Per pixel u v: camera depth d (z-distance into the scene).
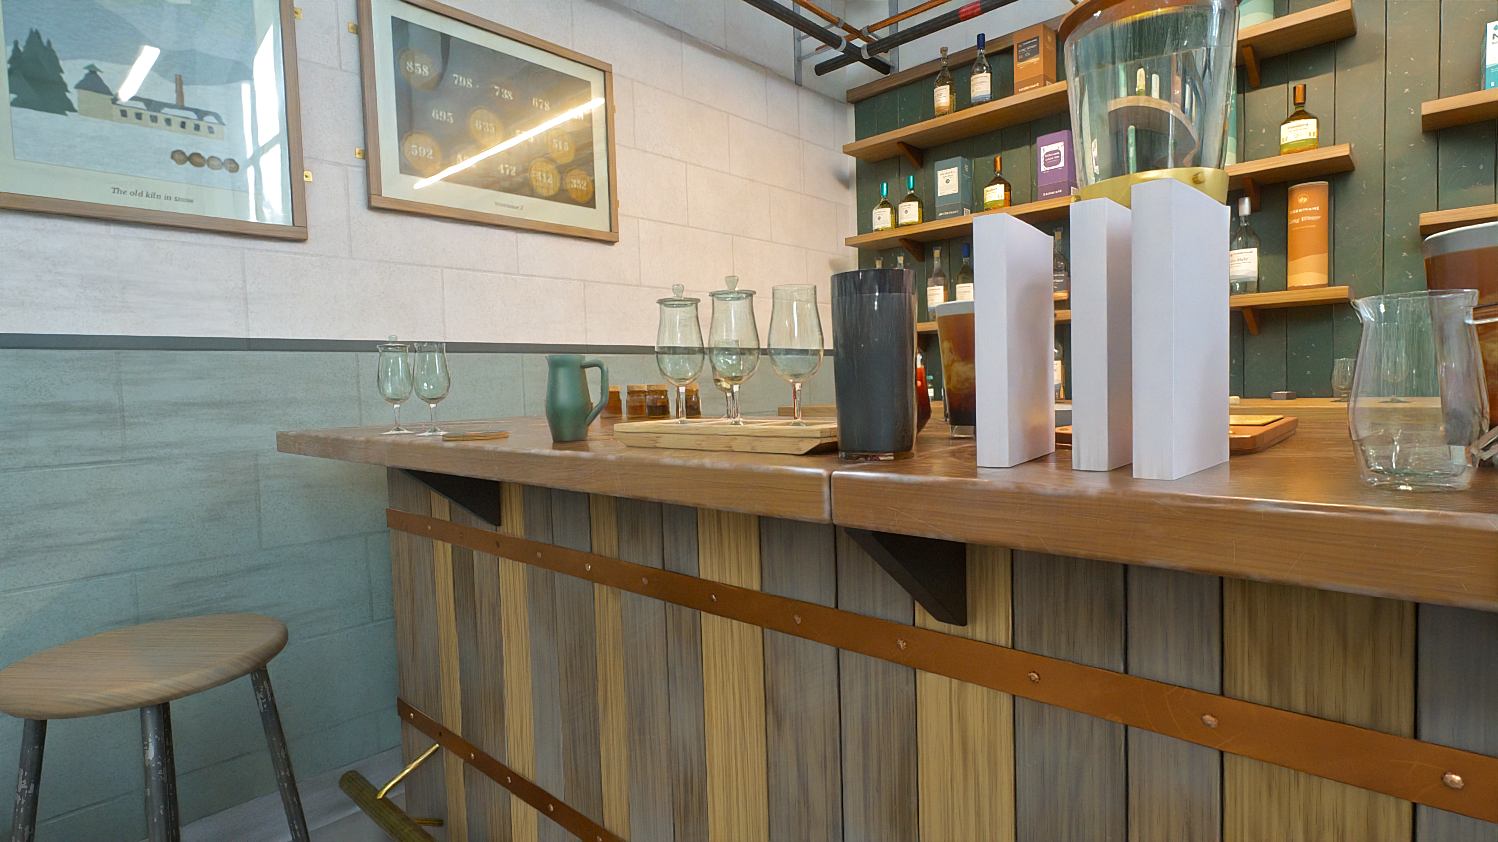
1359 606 0.525
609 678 1.144
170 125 1.532
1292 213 2.131
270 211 1.666
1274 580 0.387
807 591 0.864
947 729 0.752
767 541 0.902
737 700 0.954
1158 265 0.464
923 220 3.073
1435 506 0.356
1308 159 2.039
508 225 2.083
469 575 1.439
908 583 0.672
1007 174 2.823
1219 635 0.586
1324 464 0.518
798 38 3.036
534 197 2.154
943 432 0.925
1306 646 0.547
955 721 0.746
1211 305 0.518
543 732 1.283
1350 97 2.134
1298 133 2.096
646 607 1.070
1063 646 0.667
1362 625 0.525
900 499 0.535
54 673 0.940
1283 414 1.809
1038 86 2.573
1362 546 0.361
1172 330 0.462
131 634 1.087
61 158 1.411
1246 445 0.583
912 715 0.779
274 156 1.670
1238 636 0.576
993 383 0.554
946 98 2.830
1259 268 2.304
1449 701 0.494
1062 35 0.680
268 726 1.101
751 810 0.948
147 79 1.504
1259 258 2.302
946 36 2.976
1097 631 0.646
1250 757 0.571
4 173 1.355
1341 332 2.178
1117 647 0.636
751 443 0.740
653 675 1.068
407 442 1.107
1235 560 0.397
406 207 1.875
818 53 2.983
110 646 1.038
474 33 2.015
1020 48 2.611
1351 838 0.536
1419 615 0.503
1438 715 0.499
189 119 1.556
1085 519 0.448
